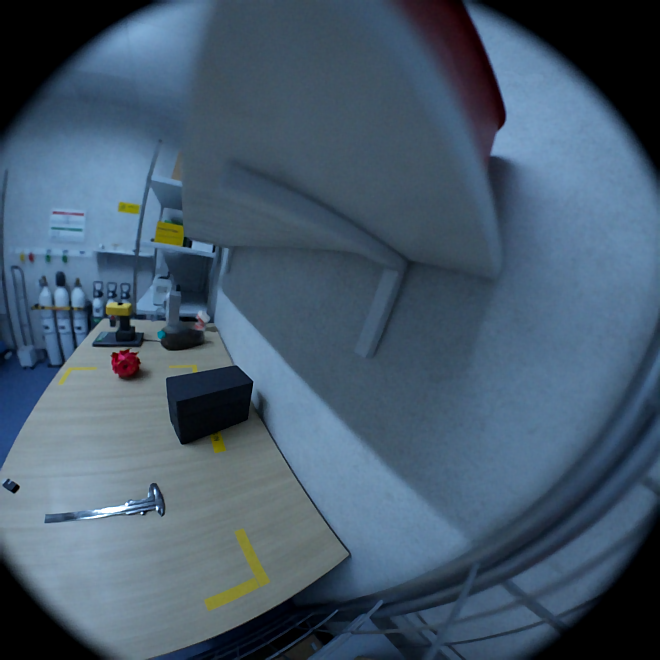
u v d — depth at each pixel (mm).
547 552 60
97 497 214
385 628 196
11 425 542
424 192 78
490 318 164
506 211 139
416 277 228
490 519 140
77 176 821
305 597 427
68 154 670
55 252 965
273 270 548
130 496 251
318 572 242
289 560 254
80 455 258
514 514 122
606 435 55
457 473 179
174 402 368
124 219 1267
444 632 51
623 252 61
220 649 237
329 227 149
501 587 101
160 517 246
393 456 248
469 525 155
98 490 225
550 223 108
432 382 213
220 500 324
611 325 77
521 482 126
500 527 129
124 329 681
